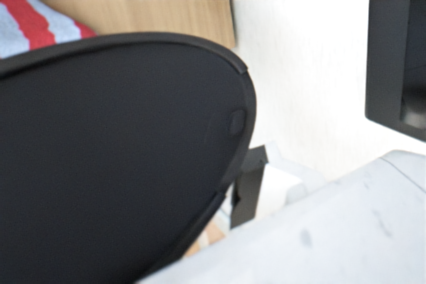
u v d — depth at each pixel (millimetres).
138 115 53
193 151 57
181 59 66
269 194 62
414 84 85
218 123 64
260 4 363
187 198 52
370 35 91
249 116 71
